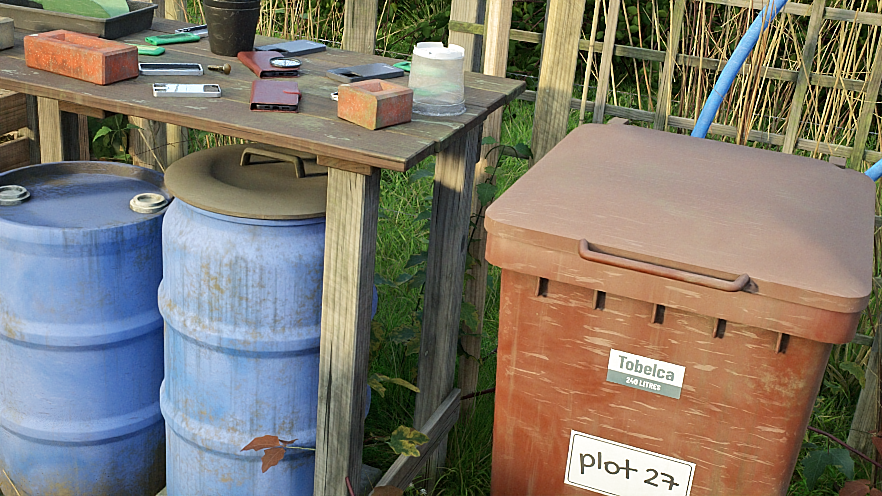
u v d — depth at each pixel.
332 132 1.964
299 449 2.340
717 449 1.736
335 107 2.120
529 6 6.591
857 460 3.083
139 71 2.228
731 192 1.812
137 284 2.493
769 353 1.640
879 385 2.760
